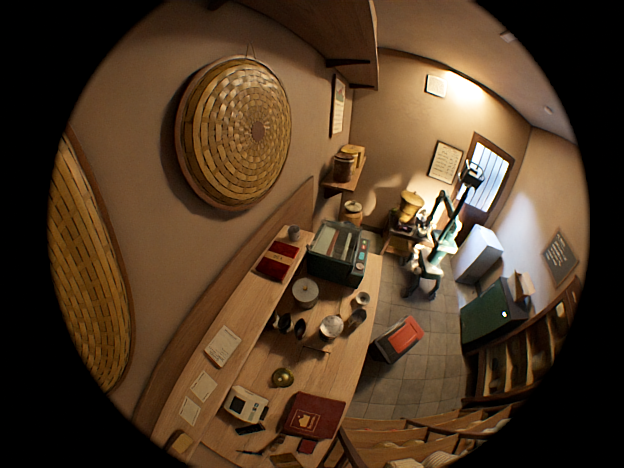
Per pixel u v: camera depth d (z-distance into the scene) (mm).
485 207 3510
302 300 727
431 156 1511
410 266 2037
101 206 62
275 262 537
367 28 208
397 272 1965
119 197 102
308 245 629
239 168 334
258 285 477
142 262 162
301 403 374
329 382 494
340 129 1234
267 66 272
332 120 963
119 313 75
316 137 840
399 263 2054
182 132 176
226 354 281
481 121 882
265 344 629
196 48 96
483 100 692
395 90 1202
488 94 588
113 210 93
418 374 898
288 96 459
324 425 281
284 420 311
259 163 402
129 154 100
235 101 238
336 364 570
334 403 377
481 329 795
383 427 452
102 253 63
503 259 1115
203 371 223
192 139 197
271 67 287
